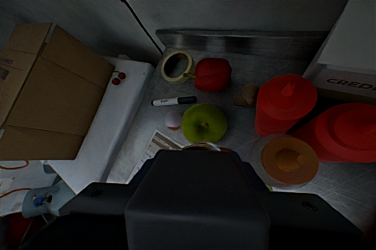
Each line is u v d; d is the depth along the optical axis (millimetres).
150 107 442
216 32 335
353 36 114
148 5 363
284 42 280
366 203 224
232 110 339
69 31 759
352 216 226
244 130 318
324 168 251
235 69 359
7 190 1066
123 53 749
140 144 426
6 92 395
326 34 244
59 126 453
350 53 118
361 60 117
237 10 284
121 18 462
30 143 407
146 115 441
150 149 405
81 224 51
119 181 426
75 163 528
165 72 423
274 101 154
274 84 157
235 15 295
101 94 537
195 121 269
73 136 497
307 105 150
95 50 888
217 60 311
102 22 533
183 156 56
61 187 1169
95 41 744
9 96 378
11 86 390
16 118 370
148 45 561
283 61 318
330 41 121
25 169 1119
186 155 57
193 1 303
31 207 1107
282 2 242
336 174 243
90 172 485
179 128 359
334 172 245
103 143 491
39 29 404
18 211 1172
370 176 228
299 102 144
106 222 51
